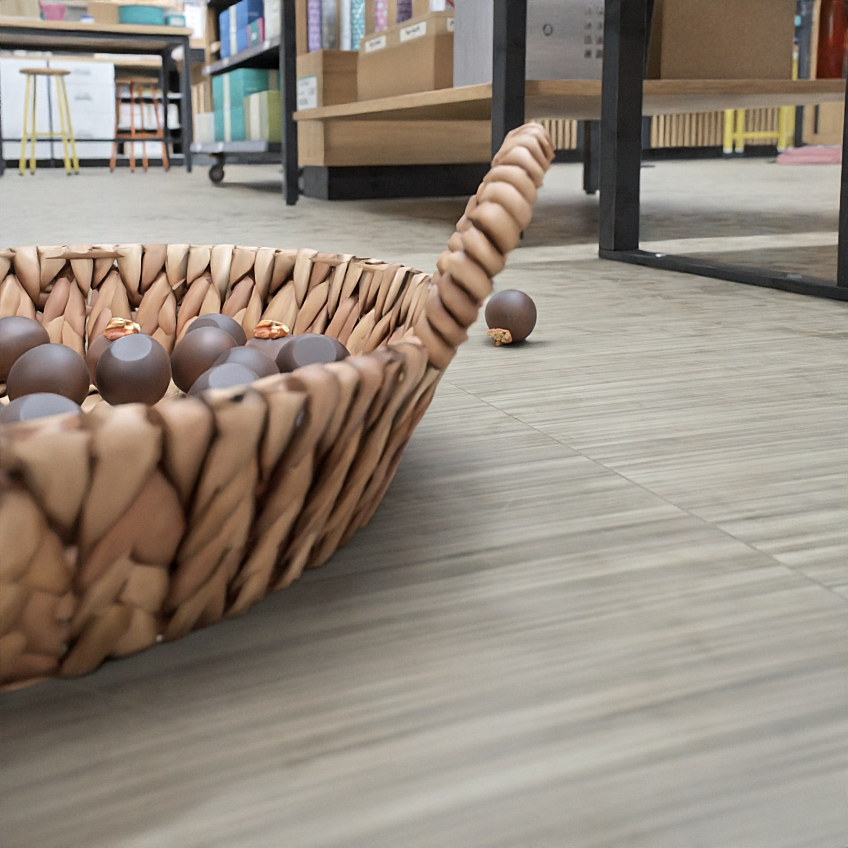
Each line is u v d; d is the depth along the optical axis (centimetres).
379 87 184.0
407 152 246.3
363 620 27.2
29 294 57.3
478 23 141.6
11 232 157.7
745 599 28.7
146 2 749.0
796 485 38.0
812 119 603.0
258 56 304.5
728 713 23.3
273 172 547.1
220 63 346.8
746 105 181.4
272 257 55.4
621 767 21.3
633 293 85.3
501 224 28.3
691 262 98.4
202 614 26.5
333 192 241.9
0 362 50.1
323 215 188.9
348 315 49.2
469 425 45.5
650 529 33.5
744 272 90.9
